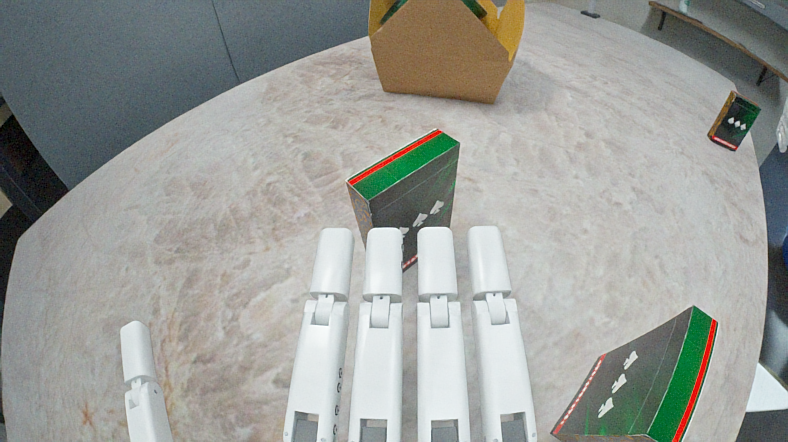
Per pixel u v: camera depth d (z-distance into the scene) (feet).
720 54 3.103
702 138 1.023
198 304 0.606
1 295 1.393
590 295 0.595
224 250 0.717
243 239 0.742
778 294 2.160
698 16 3.074
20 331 0.415
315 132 1.060
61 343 0.449
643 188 0.813
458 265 0.676
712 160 0.910
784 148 0.675
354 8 2.159
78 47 0.899
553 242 0.702
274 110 1.201
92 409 0.353
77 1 0.740
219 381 0.483
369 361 0.269
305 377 0.255
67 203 0.882
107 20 0.962
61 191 2.031
